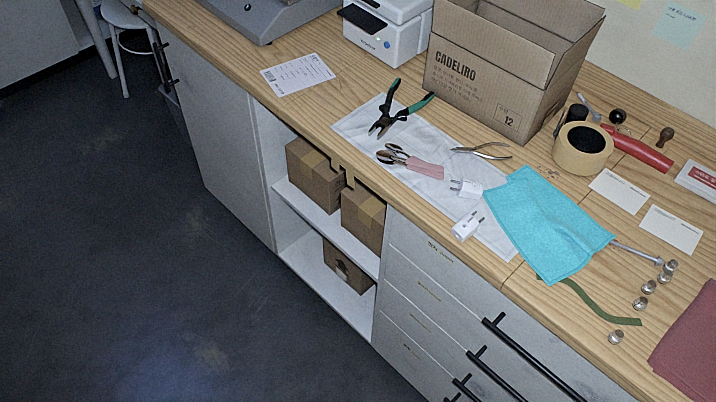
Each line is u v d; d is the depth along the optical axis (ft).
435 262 3.604
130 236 6.603
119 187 7.067
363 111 3.874
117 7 7.029
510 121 3.643
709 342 2.843
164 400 5.411
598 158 3.419
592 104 4.003
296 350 5.774
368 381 5.591
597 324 2.910
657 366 2.761
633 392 2.756
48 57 7.959
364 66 4.198
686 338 2.853
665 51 3.575
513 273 3.094
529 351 3.369
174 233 6.649
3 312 5.940
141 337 5.812
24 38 7.551
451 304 3.767
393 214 3.655
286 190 5.141
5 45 7.422
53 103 8.009
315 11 4.437
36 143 7.506
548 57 3.117
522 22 3.800
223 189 6.199
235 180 5.701
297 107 3.892
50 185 7.055
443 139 3.729
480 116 3.806
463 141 3.729
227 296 6.143
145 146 7.526
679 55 3.523
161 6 4.623
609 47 3.846
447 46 3.635
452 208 3.363
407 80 4.109
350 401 5.460
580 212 3.372
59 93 8.147
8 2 7.131
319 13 4.486
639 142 3.552
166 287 6.190
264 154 4.813
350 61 4.231
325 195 4.782
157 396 5.434
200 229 6.696
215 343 5.796
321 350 5.782
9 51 7.507
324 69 4.161
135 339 5.796
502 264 3.127
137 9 5.787
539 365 3.122
